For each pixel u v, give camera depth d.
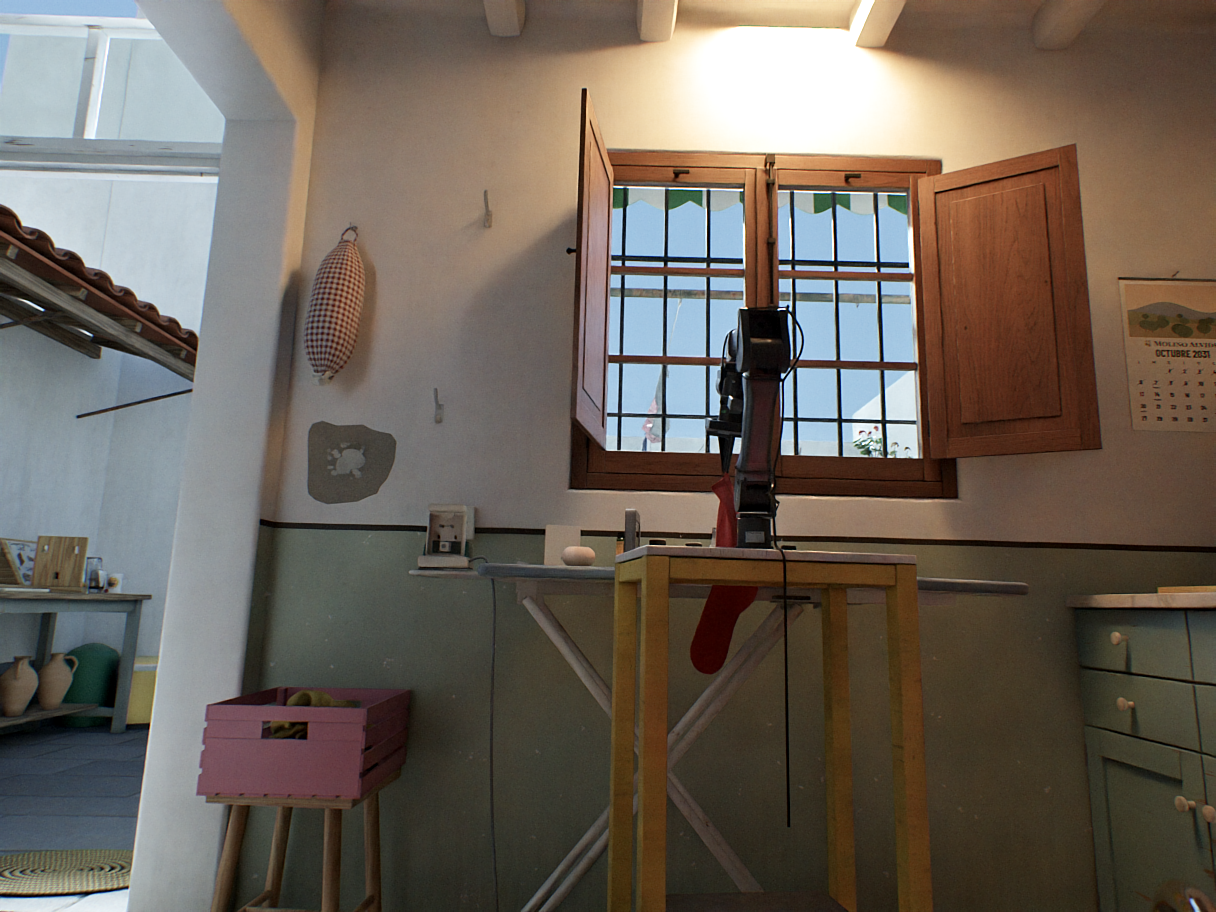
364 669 2.017
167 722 1.895
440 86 2.316
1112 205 2.260
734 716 2.003
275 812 1.956
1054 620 2.050
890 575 1.344
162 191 5.931
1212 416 2.143
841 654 1.579
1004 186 2.121
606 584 1.785
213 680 1.913
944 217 2.185
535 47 2.339
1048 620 2.050
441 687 2.011
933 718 2.004
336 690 1.983
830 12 2.342
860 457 2.125
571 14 2.355
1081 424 1.934
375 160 2.272
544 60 2.332
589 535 2.084
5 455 4.631
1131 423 2.141
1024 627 2.046
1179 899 0.468
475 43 2.341
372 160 2.272
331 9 2.356
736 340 1.566
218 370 2.053
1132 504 2.106
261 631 2.022
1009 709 2.010
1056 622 2.049
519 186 2.260
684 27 2.354
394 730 1.845
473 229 2.236
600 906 1.922
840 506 2.100
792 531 2.087
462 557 1.708
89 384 5.352
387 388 2.151
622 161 2.276
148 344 4.580
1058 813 1.967
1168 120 2.308
